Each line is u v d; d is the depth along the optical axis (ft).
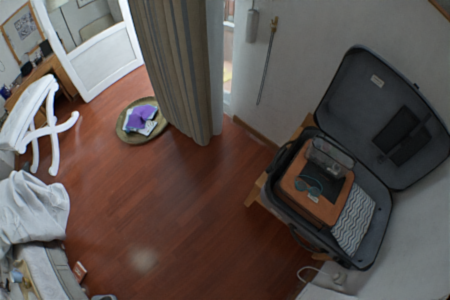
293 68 2.460
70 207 3.326
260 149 4.328
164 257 2.946
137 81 5.961
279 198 2.169
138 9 1.915
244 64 3.176
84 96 5.169
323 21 1.560
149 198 3.645
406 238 1.000
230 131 4.628
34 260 1.293
